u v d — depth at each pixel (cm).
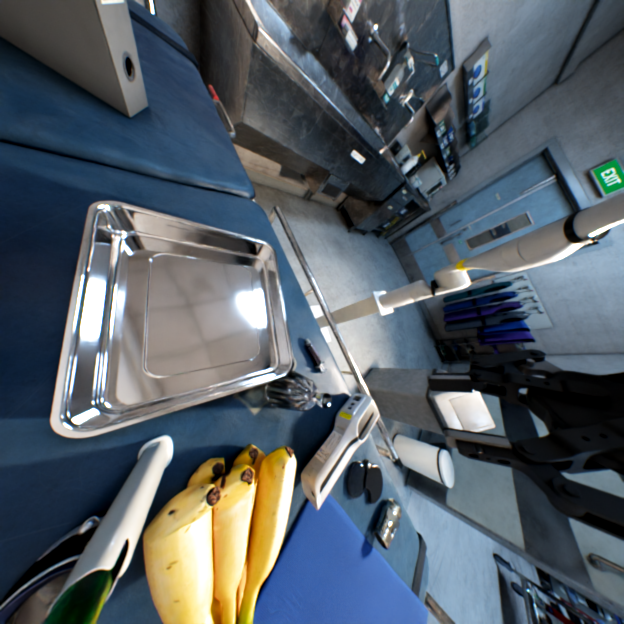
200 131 36.1
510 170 205.3
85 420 13.8
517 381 12.7
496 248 39.4
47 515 13.2
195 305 24.9
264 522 15.3
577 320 203.5
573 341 210.9
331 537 26.0
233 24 54.5
